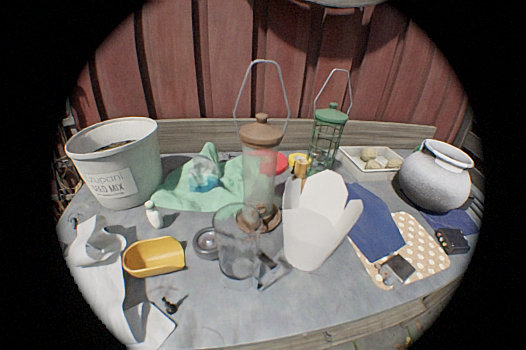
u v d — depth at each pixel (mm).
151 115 606
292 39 534
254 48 548
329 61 589
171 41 480
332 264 354
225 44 512
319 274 336
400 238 397
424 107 750
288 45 543
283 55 558
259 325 263
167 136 616
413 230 429
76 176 651
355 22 524
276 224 409
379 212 451
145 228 389
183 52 504
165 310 266
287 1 469
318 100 663
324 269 345
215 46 510
